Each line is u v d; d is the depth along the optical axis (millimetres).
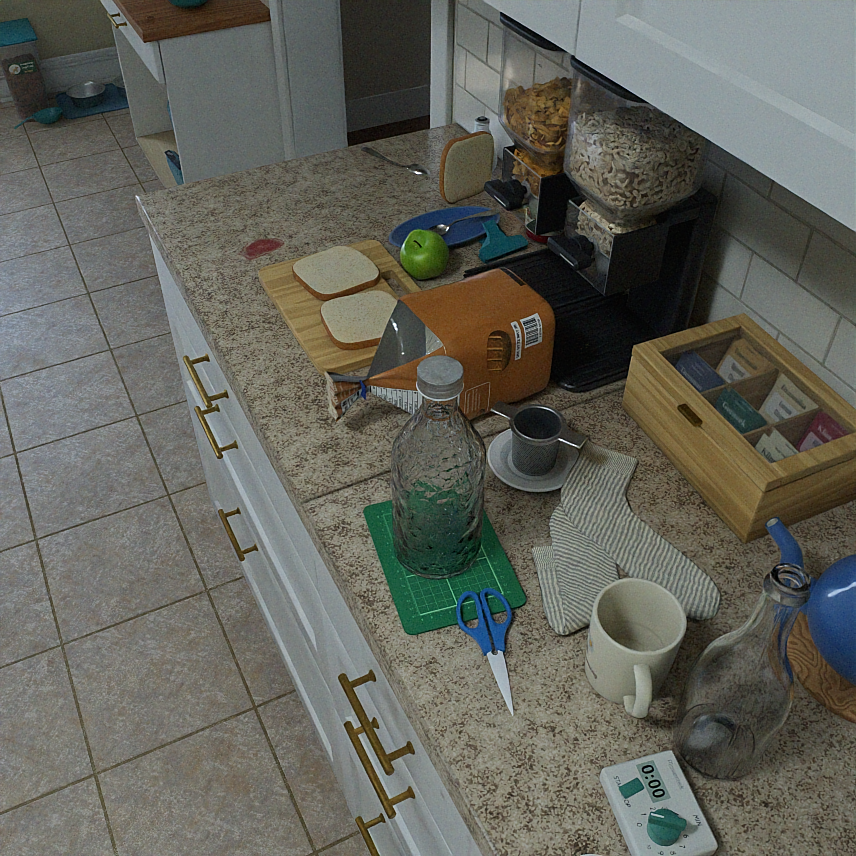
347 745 1346
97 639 1959
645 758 786
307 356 1230
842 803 777
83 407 2512
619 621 878
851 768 801
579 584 938
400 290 1345
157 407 2514
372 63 3652
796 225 1065
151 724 1813
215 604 2030
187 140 2715
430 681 867
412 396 1085
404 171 1618
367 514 1018
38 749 1769
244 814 1680
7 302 2880
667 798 759
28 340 2734
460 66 1677
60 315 2828
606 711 844
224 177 1600
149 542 2160
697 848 728
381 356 1112
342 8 3450
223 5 2608
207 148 2761
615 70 779
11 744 1776
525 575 961
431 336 1149
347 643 1082
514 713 843
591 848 751
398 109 3822
